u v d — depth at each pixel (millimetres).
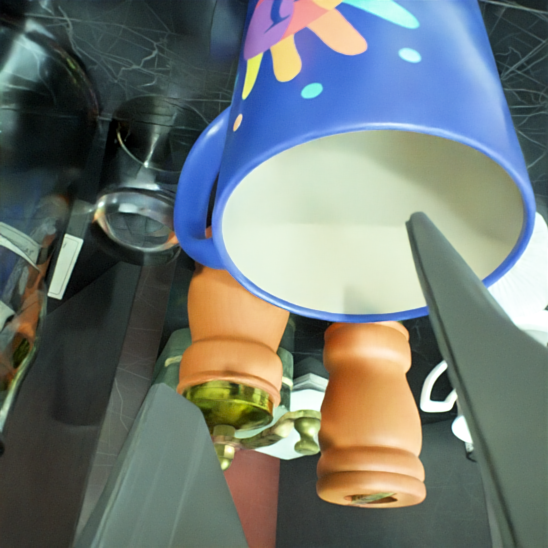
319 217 188
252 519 613
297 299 165
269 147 110
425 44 118
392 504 275
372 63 112
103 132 238
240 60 155
